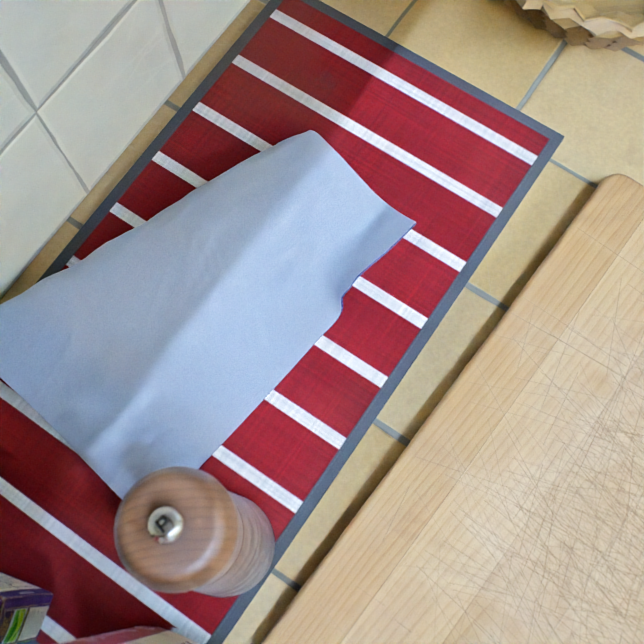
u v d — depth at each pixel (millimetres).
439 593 449
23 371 498
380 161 548
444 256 527
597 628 442
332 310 516
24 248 520
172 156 554
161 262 512
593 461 468
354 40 577
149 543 318
